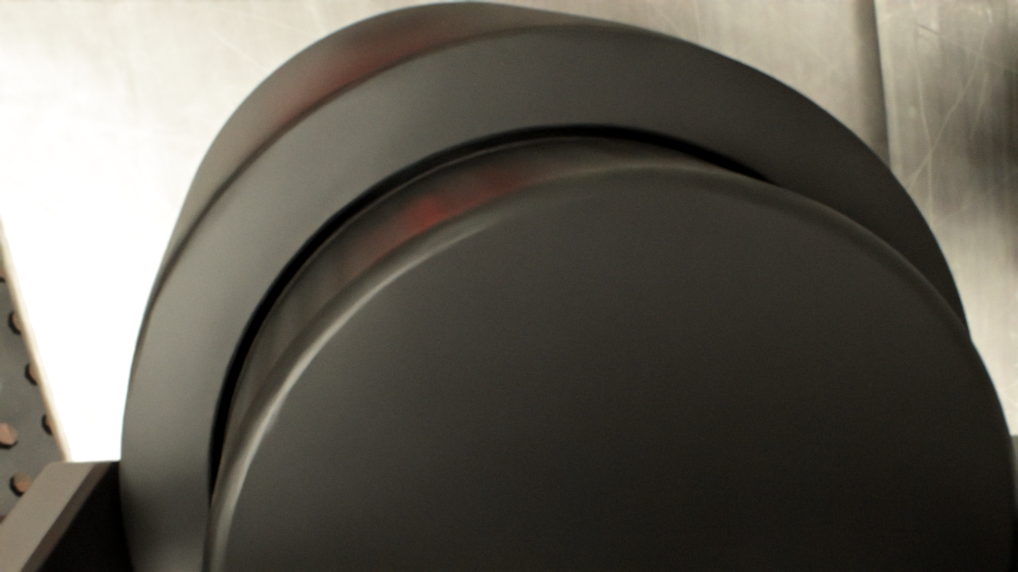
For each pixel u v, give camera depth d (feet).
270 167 0.310
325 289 0.264
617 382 0.263
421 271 0.246
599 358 0.260
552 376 0.260
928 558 0.293
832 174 0.334
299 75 0.420
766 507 0.281
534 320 0.254
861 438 0.277
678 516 0.278
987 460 0.285
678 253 0.253
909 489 0.285
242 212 0.314
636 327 0.258
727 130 0.324
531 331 0.255
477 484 0.267
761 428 0.272
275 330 0.293
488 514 0.271
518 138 0.382
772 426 0.272
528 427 0.264
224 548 0.264
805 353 0.266
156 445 0.336
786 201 0.252
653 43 0.311
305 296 0.283
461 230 0.244
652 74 0.315
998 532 0.294
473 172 0.290
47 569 0.295
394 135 0.312
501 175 0.270
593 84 0.314
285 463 0.259
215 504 0.263
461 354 0.255
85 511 0.323
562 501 0.272
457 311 0.251
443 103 0.310
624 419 0.266
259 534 0.264
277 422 0.255
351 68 0.335
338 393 0.254
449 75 0.307
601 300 0.254
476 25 0.334
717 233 0.252
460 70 0.307
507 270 0.249
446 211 0.252
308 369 0.251
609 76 0.313
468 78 0.308
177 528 0.348
